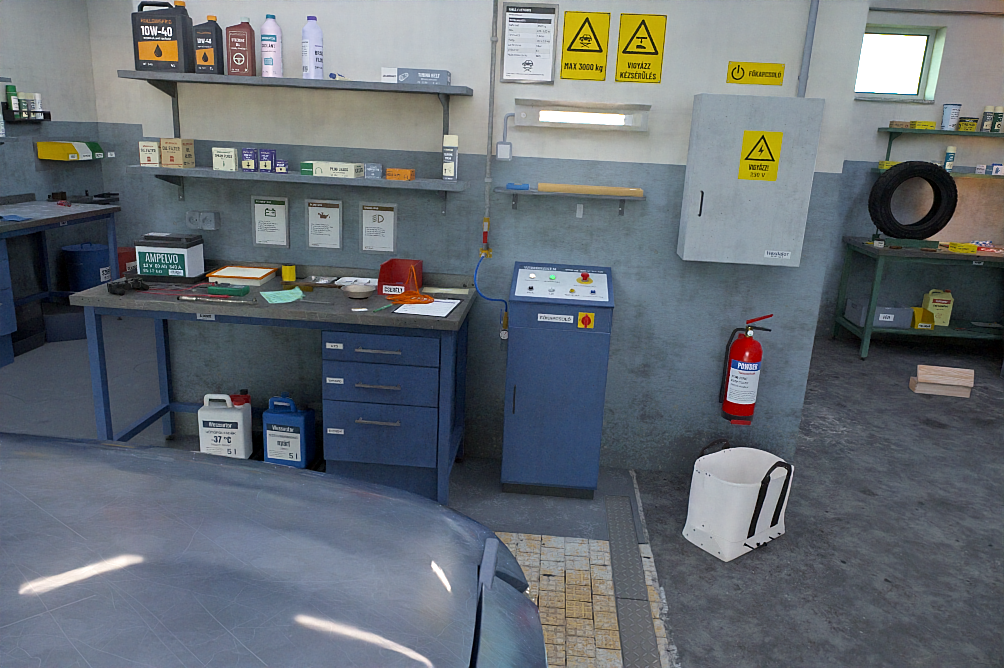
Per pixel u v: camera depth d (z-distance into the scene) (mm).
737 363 3385
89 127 6379
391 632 575
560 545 3008
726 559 2946
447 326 2926
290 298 3140
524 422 3278
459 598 663
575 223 3426
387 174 3234
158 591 583
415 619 604
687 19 3164
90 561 615
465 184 3236
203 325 3699
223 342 3715
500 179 3400
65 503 729
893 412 4703
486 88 3300
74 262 5983
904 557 3045
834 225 6243
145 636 523
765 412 3596
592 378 3200
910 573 2933
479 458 3759
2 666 474
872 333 6457
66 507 719
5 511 693
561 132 3325
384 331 2995
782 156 3102
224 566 638
